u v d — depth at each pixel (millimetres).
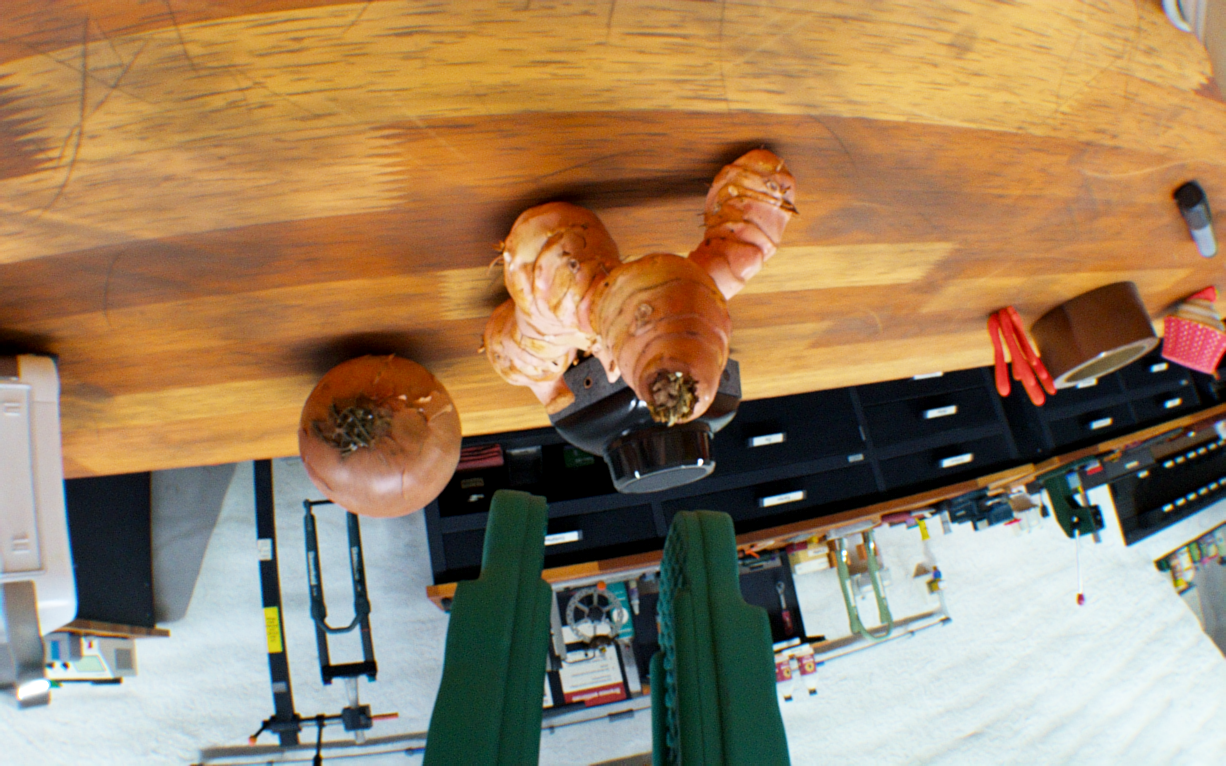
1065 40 184
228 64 143
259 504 1896
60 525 205
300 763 1890
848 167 241
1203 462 3026
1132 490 2847
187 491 2315
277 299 248
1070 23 176
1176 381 2483
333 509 2399
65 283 201
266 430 373
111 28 121
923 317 410
